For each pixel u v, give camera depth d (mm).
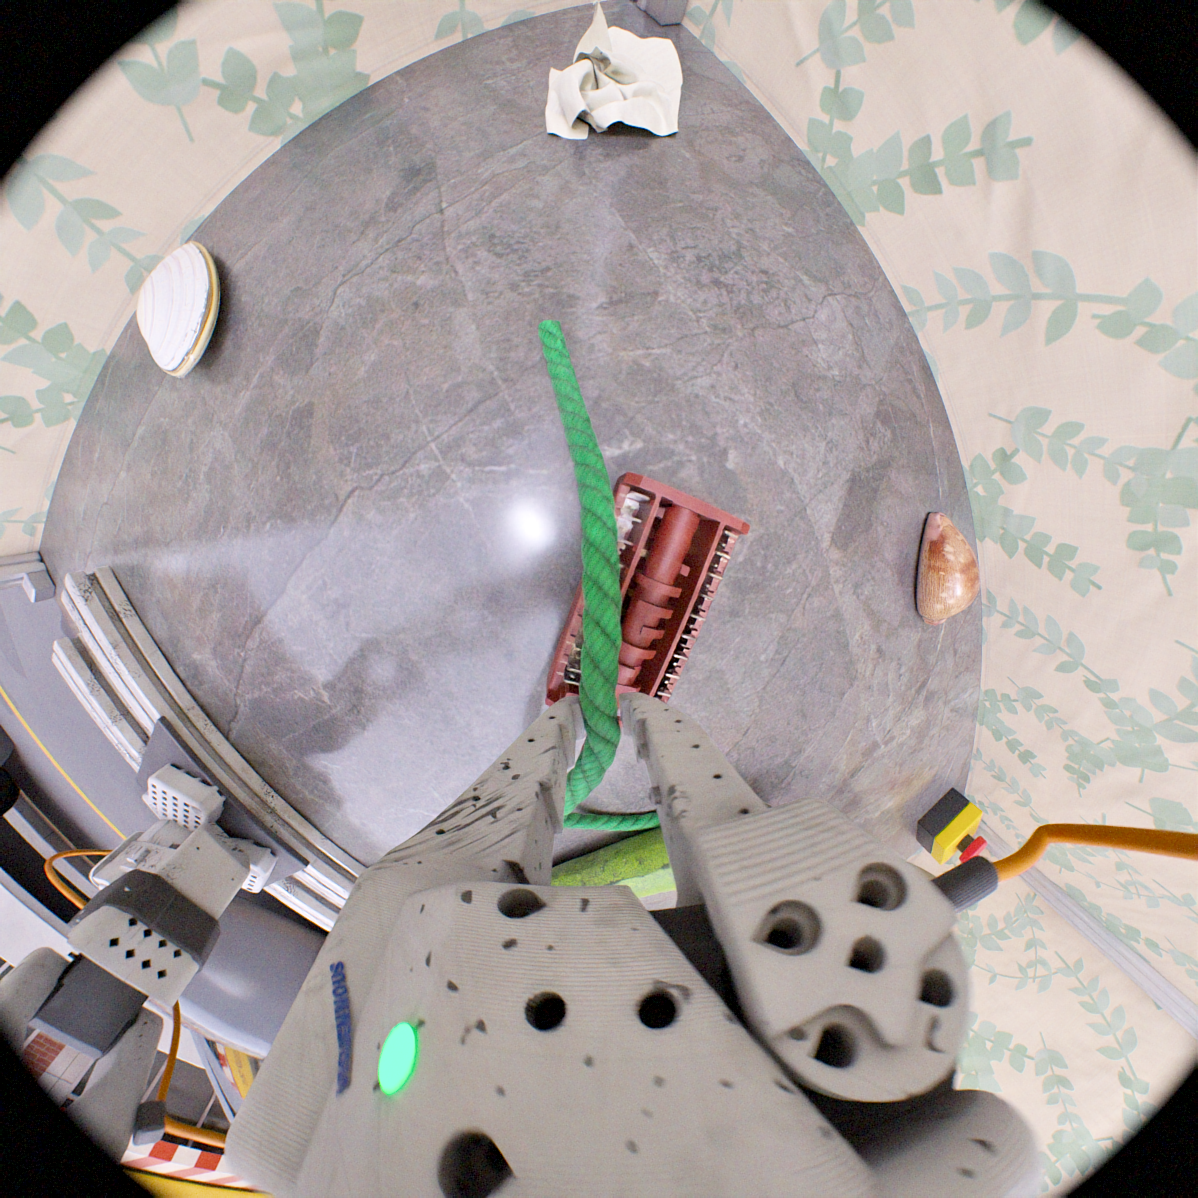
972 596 137
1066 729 129
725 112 75
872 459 145
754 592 156
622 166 87
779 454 140
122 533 93
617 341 119
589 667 84
